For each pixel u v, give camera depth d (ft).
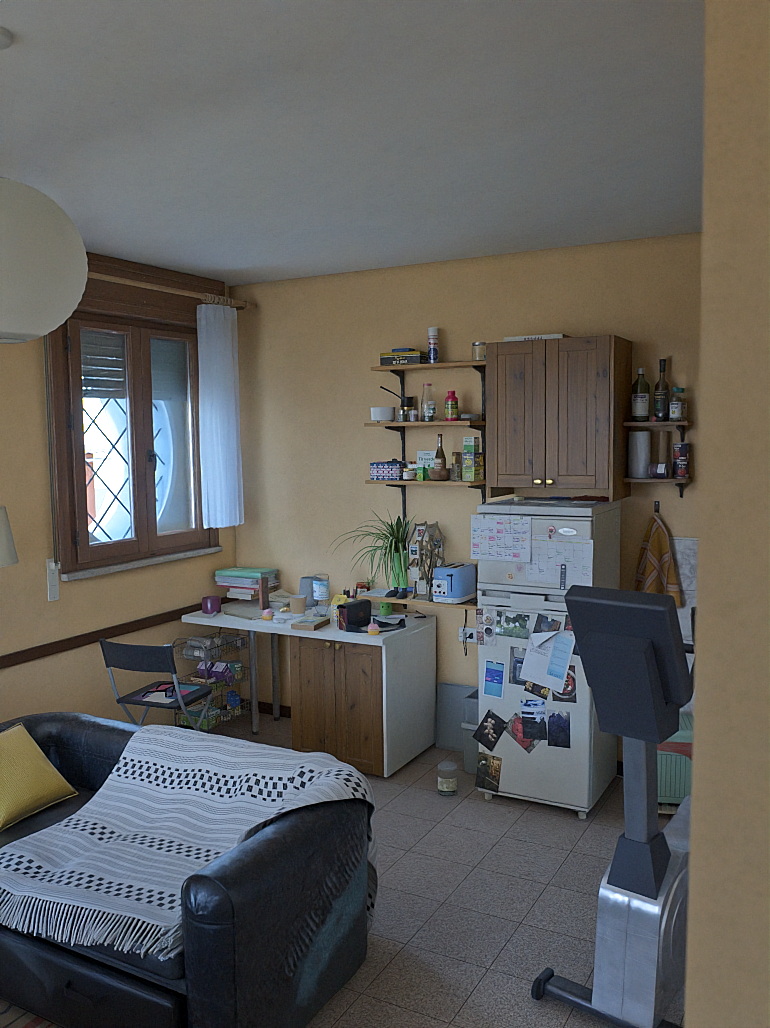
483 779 13.903
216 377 16.630
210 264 15.627
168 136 8.871
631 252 14.029
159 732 10.850
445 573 15.128
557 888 11.202
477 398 15.540
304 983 8.279
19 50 6.797
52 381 14.077
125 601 15.732
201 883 7.351
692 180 10.690
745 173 2.405
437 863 11.916
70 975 8.191
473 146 9.338
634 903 8.251
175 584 16.873
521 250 14.796
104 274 14.634
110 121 8.407
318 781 9.280
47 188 10.638
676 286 13.742
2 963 8.717
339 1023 8.664
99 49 6.818
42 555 14.091
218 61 7.092
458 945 9.980
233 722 17.921
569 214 12.348
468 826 13.030
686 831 9.601
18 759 10.629
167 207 11.655
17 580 13.683
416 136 8.998
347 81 7.549
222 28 6.508
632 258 14.030
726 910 2.609
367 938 10.149
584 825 12.994
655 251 13.848
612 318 14.271
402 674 15.143
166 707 14.190
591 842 12.449
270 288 17.468
